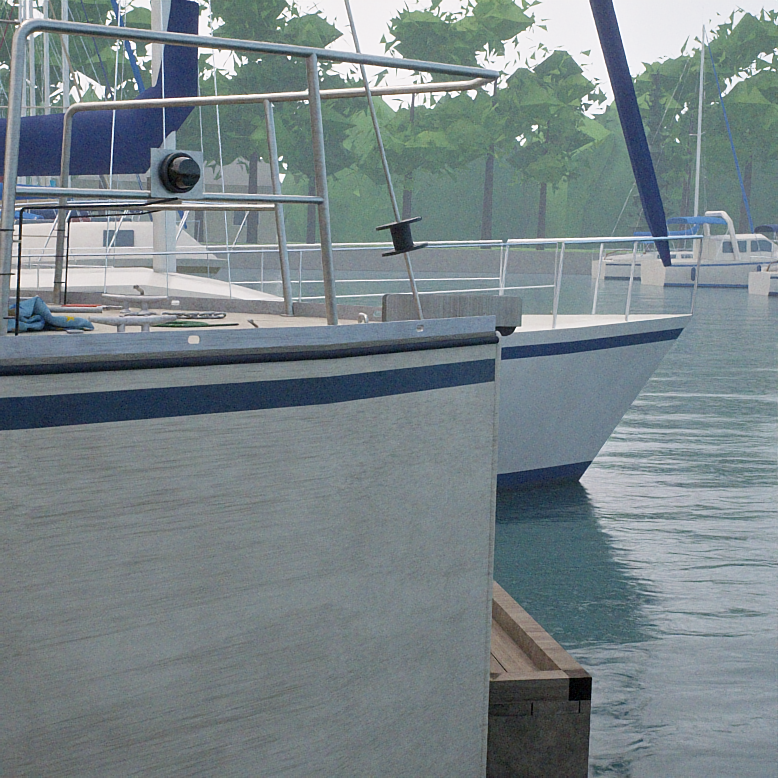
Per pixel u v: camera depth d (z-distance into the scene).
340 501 2.919
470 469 3.341
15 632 2.419
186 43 2.572
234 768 2.788
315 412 2.832
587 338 9.351
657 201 9.904
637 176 9.896
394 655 3.144
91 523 2.495
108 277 8.534
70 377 2.433
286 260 3.761
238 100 3.760
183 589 2.652
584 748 3.853
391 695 3.150
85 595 2.503
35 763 2.470
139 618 2.589
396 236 3.343
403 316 3.443
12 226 2.376
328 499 2.884
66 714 2.503
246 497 2.733
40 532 2.426
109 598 2.539
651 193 9.881
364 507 2.993
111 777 2.585
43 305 2.997
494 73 3.214
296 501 2.823
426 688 3.270
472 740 3.472
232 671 2.757
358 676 3.035
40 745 2.473
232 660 2.754
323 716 2.942
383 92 3.572
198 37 2.587
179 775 2.694
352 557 2.974
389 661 3.130
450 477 3.270
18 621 2.420
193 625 2.678
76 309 3.309
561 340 9.196
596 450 10.079
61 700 2.493
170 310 3.908
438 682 3.312
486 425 3.383
